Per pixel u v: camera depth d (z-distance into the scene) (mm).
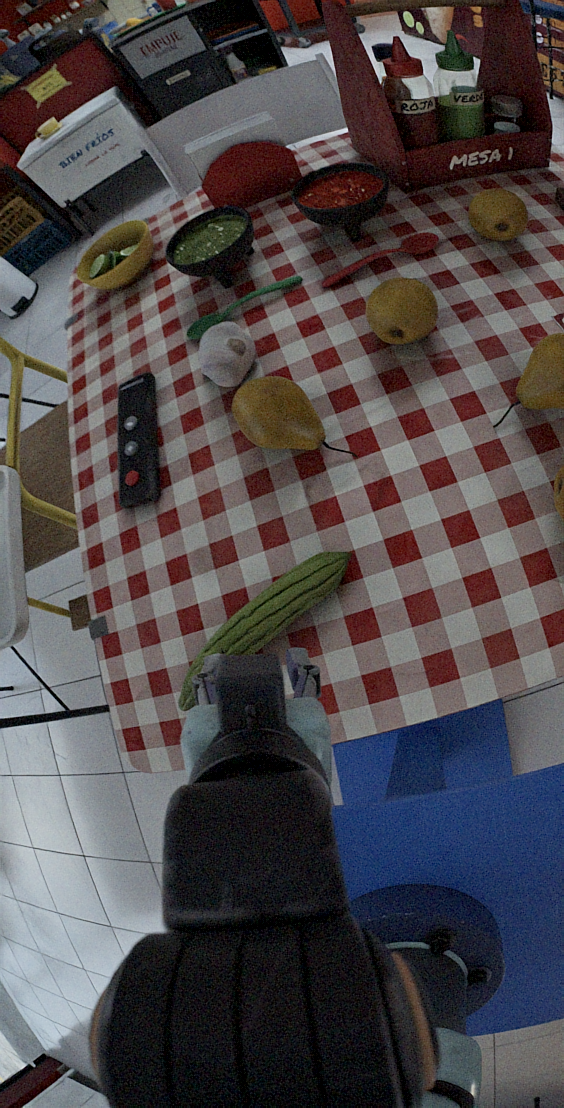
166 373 430
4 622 444
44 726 1381
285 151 360
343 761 1003
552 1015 200
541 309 299
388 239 362
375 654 320
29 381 1702
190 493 396
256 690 130
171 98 1095
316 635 338
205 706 156
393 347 346
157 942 50
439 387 327
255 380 327
